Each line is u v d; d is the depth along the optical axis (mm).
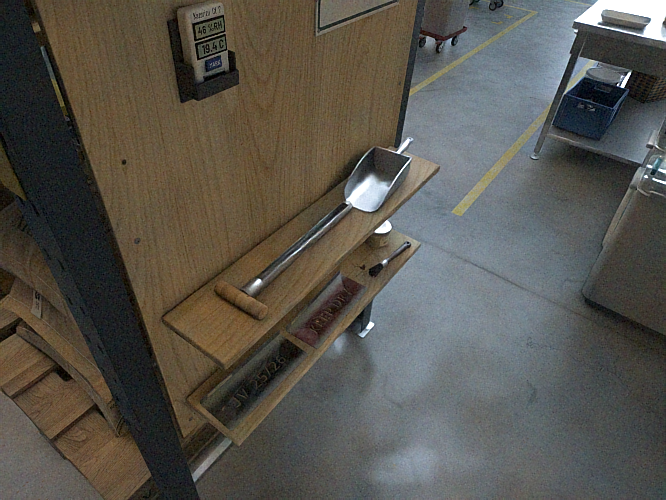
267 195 940
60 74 515
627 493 1545
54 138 553
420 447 1623
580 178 2976
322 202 1107
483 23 5312
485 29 5152
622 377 1881
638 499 1533
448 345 1952
